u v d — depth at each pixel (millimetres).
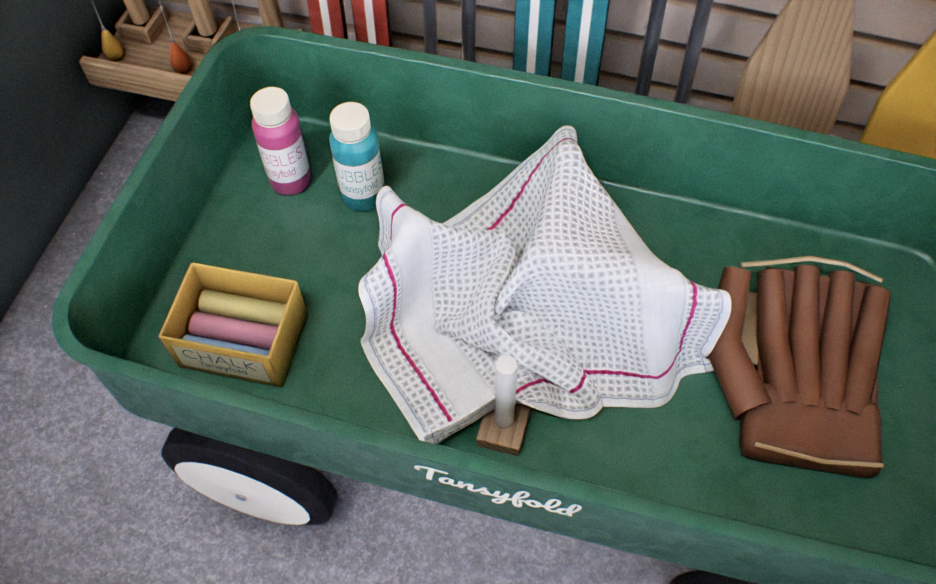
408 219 788
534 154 894
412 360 857
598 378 841
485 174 981
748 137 861
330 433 688
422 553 980
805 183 890
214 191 970
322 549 983
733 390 804
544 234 780
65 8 1122
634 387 833
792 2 867
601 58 1009
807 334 832
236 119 986
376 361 856
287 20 1212
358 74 941
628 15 1045
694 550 712
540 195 864
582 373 817
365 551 982
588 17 964
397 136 1008
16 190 1114
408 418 825
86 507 1008
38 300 1159
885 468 795
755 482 791
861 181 865
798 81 939
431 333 872
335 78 956
